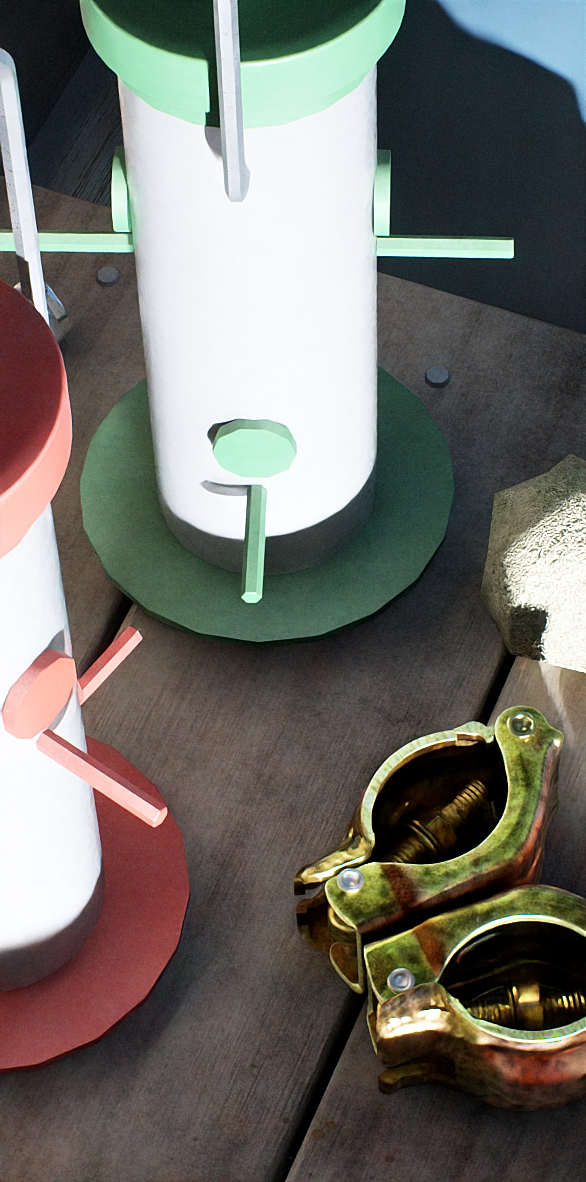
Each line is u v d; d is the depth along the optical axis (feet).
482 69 3.496
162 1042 2.879
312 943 2.915
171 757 3.052
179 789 3.032
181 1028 2.887
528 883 2.797
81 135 4.574
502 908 2.776
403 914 2.789
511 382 3.301
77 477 3.245
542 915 2.772
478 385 3.300
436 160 3.719
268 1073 2.859
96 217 3.445
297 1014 2.892
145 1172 2.806
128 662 3.115
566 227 3.577
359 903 2.792
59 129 4.560
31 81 4.491
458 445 3.256
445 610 3.141
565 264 3.630
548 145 3.495
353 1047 2.872
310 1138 2.823
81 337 3.350
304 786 3.030
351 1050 2.871
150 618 3.144
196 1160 2.812
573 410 3.278
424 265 3.909
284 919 2.949
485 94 3.524
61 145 4.542
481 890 2.806
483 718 3.098
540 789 2.845
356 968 2.896
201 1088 2.852
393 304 3.365
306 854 2.988
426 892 2.789
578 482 3.006
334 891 2.800
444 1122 2.827
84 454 3.262
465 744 2.888
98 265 3.406
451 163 3.689
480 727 2.883
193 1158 2.813
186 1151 2.817
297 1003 2.899
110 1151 2.819
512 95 3.484
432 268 3.894
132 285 3.389
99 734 3.069
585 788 3.021
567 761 3.038
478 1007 2.788
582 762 3.037
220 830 3.005
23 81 4.465
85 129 4.582
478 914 2.774
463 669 3.101
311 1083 2.855
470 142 3.617
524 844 2.814
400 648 3.117
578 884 2.962
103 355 3.335
